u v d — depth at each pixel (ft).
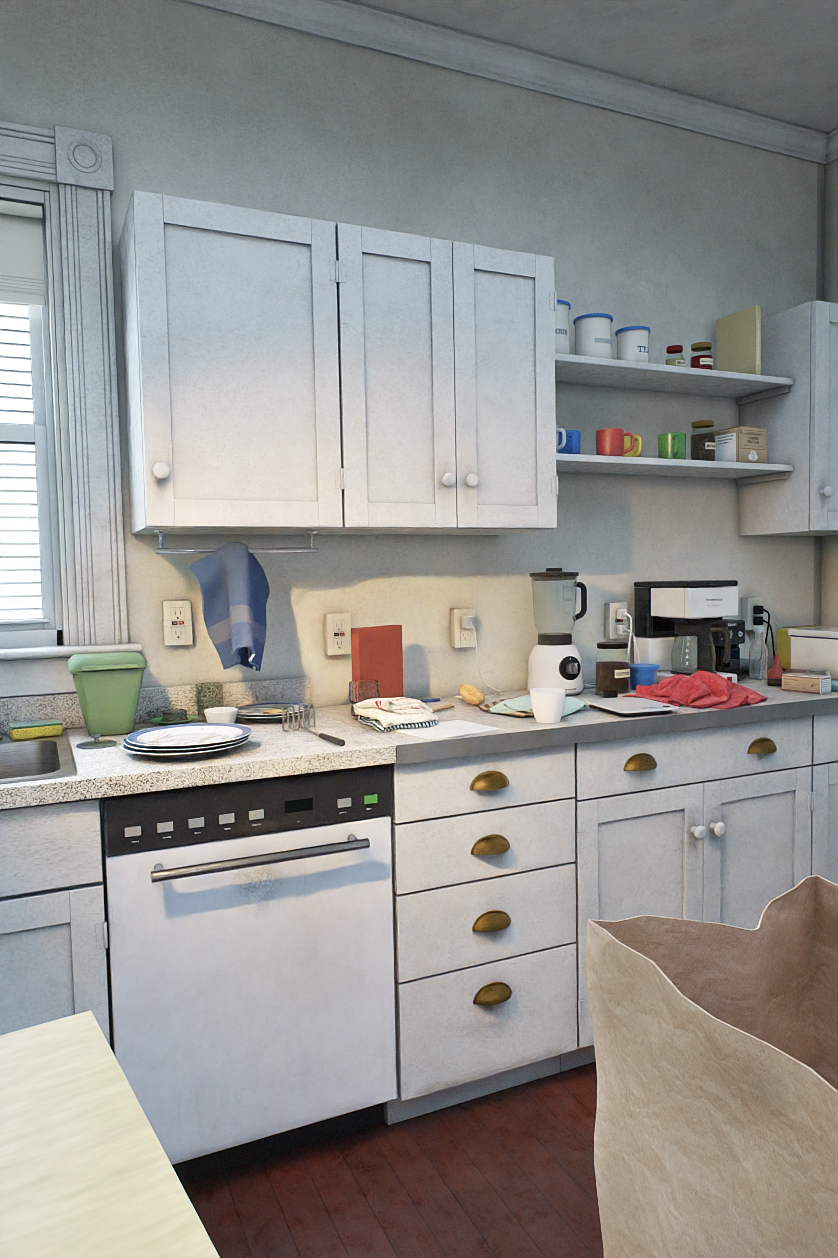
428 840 6.222
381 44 7.786
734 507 9.871
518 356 7.407
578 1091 6.866
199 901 5.551
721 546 9.817
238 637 6.445
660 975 1.189
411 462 7.035
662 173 9.219
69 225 6.760
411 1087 6.261
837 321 8.952
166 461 6.204
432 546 8.289
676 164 9.291
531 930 6.633
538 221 8.607
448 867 6.302
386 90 7.872
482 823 6.404
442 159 8.138
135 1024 5.419
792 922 1.527
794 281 10.092
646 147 9.115
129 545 7.125
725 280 9.654
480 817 6.395
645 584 8.945
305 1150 6.223
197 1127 5.616
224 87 7.268
